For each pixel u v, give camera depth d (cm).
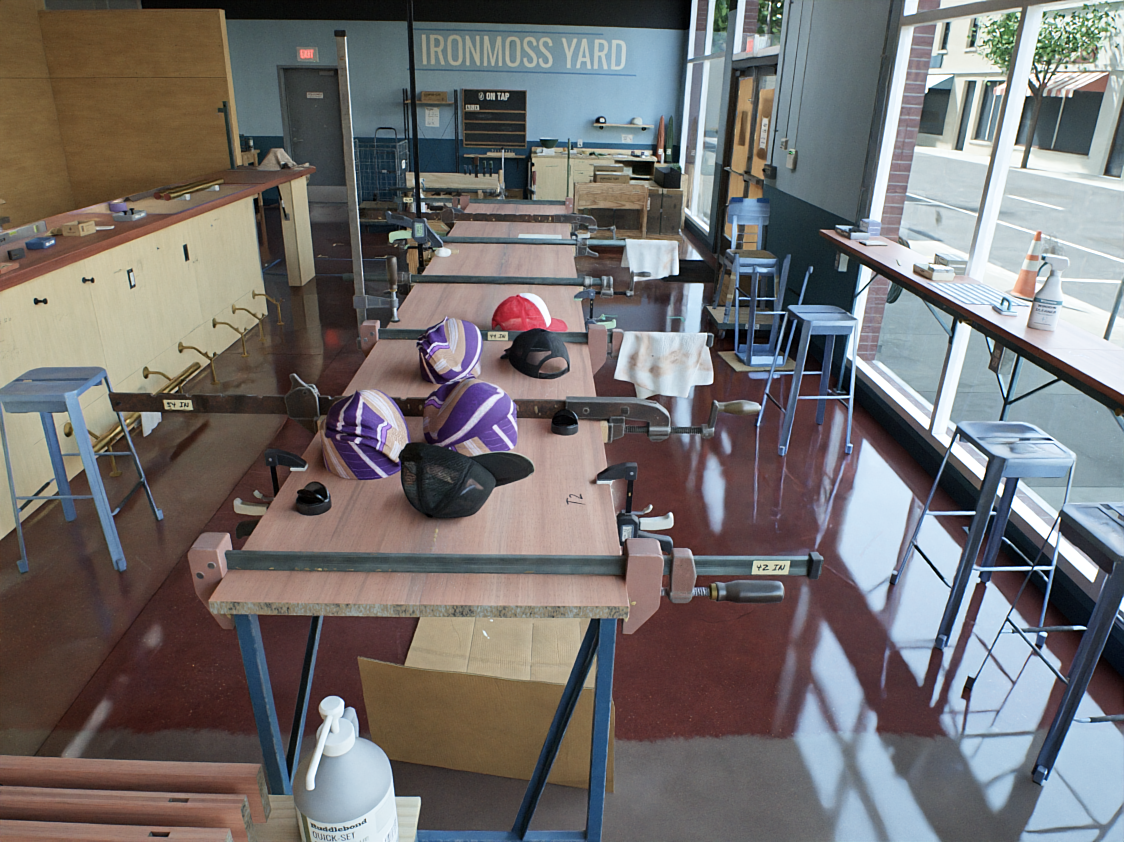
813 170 581.8
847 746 229.7
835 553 328.5
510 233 425.4
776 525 348.8
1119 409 219.3
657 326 637.1
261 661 131.3
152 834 107.0
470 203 530.3
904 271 365.0
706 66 995.9
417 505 144.8
